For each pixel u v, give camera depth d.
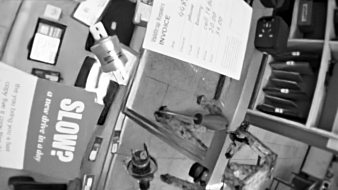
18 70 0.147
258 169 1.010
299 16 1.285
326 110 1.192
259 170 1.018
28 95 0.156
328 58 1.071
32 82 0.156
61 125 0.180
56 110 0.175
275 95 1.403
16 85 0.148
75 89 0.182
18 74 0.148
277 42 0.307
